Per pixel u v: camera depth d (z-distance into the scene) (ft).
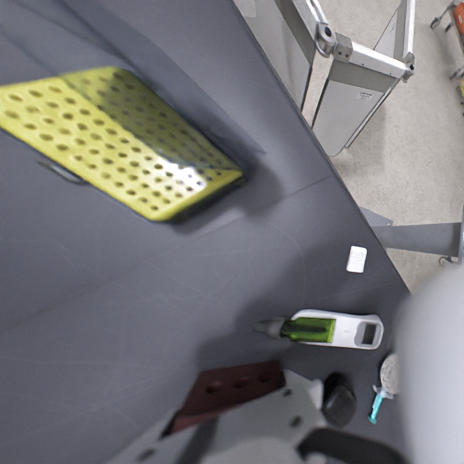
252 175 0.677
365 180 4.392
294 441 0.274
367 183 4.419
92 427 0.419
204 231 0.577
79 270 0.433
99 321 0.441
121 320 0.461
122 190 0.416
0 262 0.378
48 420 0.388
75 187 0.444
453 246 1.971
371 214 4.331
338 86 1.822
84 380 0.420
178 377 0.507
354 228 0.929
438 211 6.211
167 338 0.504
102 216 0.462
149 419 0.469
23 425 0.372
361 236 0.950
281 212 0.723
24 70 0.422
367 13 5.191
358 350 0.857
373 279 0.960
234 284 0.607
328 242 0.829
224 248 0.602
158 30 0.569
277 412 0.342
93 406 0.423
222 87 0.653
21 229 0.396
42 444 0.381
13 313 0.380
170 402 0.493
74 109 0.389
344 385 0.723
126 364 0.457
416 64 6.499
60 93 0.381
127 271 0.474
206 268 0.569
